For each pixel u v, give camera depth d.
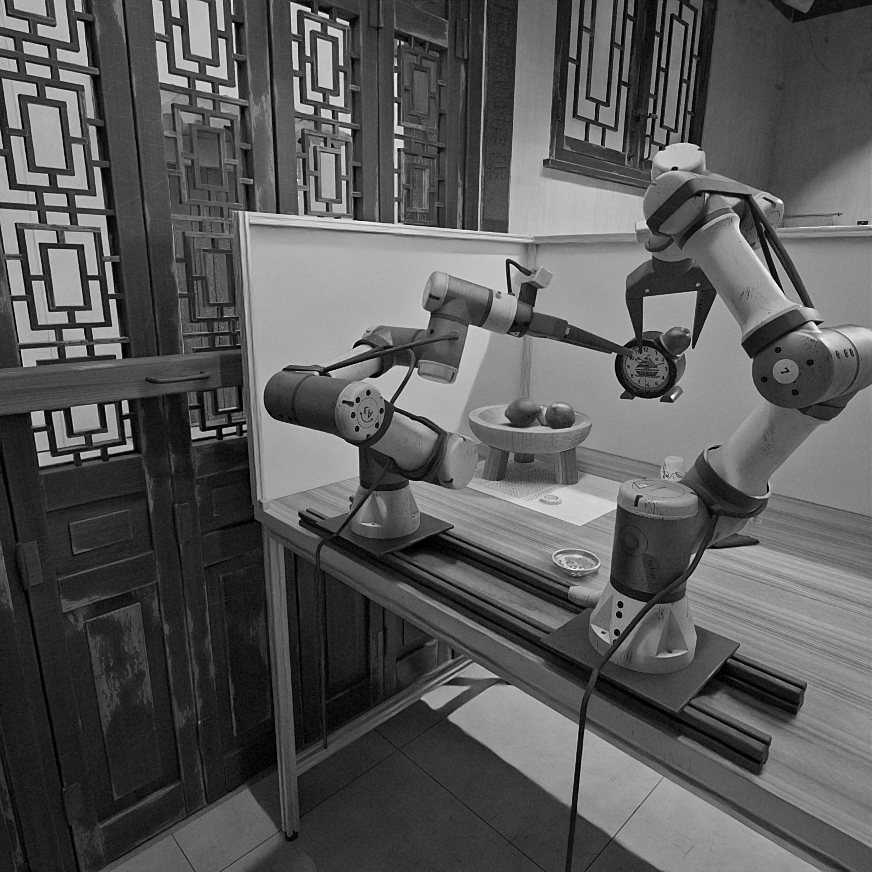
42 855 1.311
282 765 1.445
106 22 1.100
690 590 0.969
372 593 1.047
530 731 1.888
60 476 1.196
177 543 1.382
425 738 1.853
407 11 1.546
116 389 1.163
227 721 1.605
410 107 1.619
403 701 1.703
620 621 0.721
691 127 2.757
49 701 1.264
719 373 1.453
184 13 1.193
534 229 2.087
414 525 1.082
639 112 2.349
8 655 1.189
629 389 1.079
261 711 1.670
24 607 1.203
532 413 1.477
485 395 1.757
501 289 1.715
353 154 1.552
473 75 1.738
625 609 0.719
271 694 1.691
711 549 1.116
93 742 1.362
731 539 1.146
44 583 1.213
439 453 0.923
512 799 1.641
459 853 1.485
